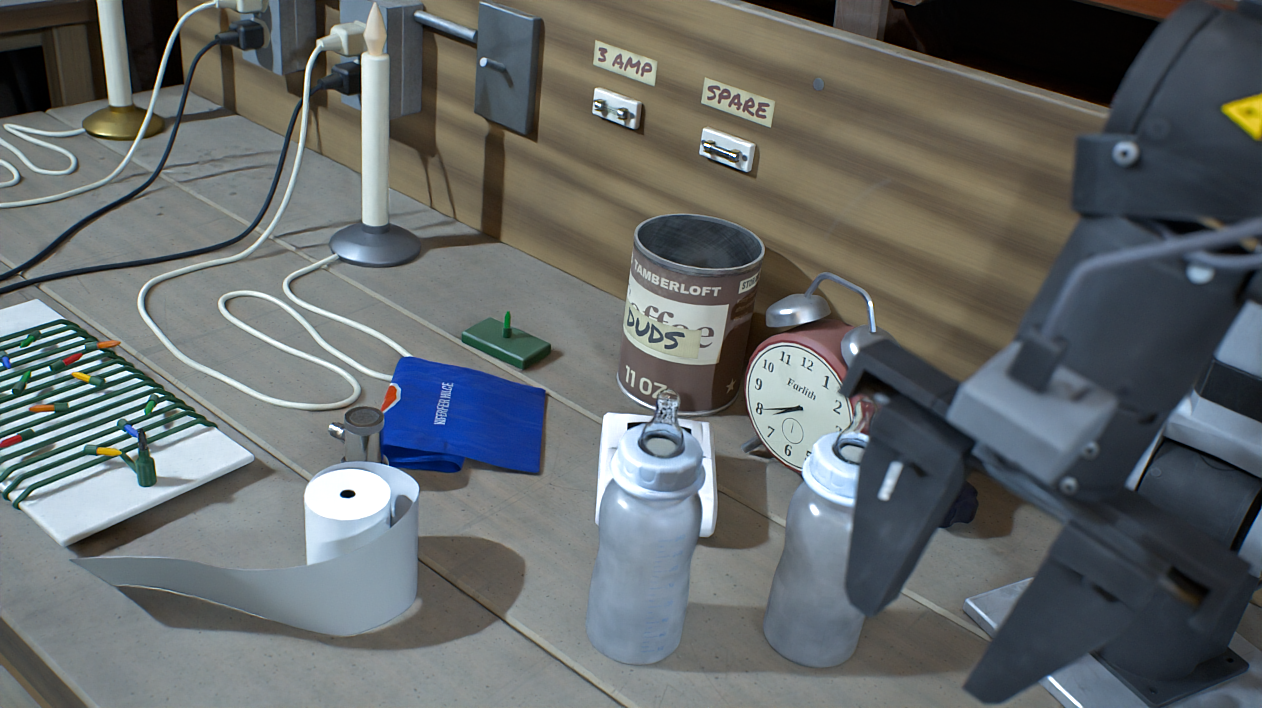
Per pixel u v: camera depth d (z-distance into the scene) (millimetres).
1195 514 676
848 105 896
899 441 435
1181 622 705
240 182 1264
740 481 889
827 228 945
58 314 962
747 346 1040
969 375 908
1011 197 838
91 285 1040
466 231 1218
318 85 1140
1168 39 351
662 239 979
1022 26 964
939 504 442
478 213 1211
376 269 1124
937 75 843
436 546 788
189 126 1387
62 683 663
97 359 899
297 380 944
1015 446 347
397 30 1144
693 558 806
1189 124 348
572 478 870
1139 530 393
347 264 1126
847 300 956
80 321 986
